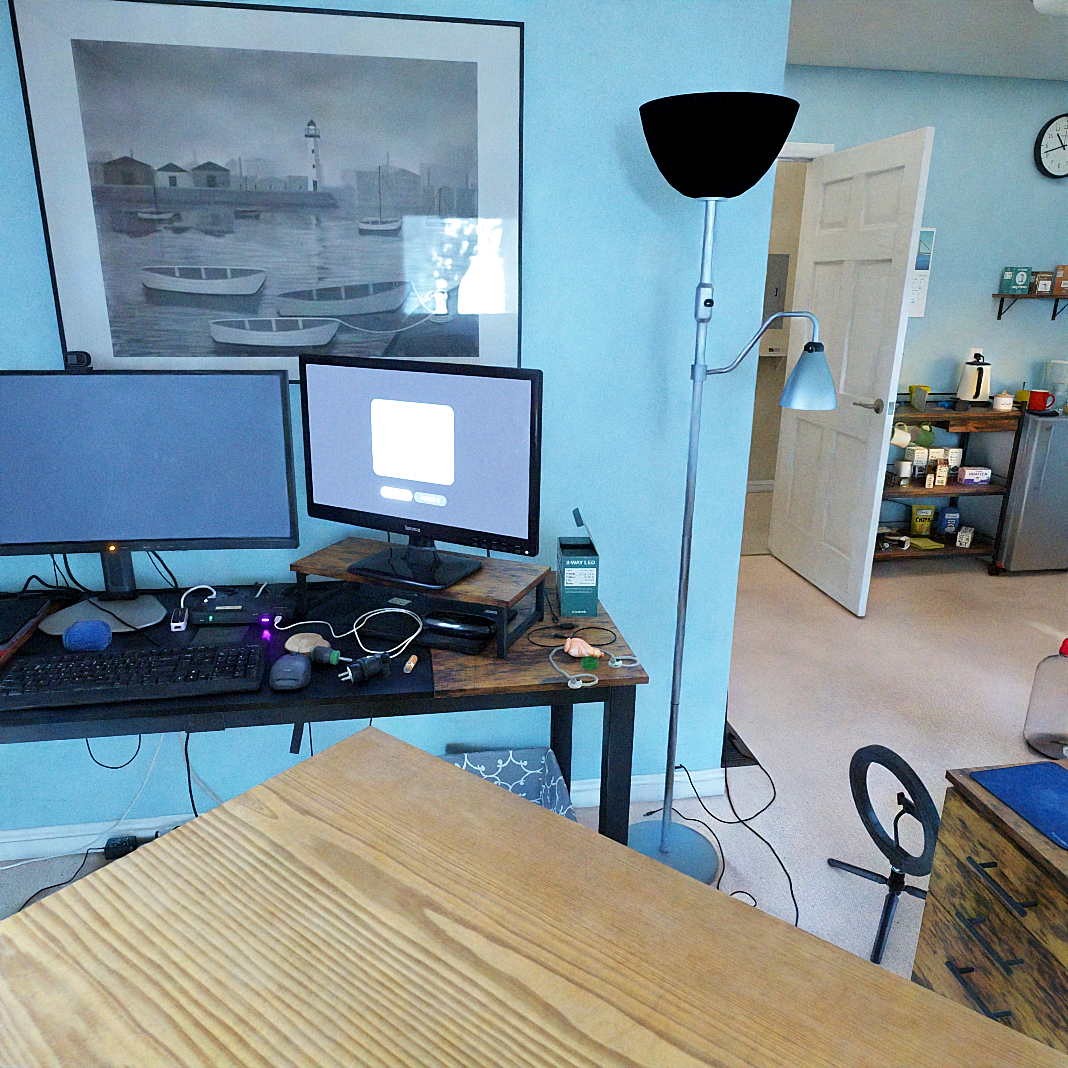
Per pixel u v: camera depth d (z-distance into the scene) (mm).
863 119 4006
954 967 1511
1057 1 2748
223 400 1670
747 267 2017
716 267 2004
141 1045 529
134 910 641
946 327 4400
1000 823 1425
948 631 3646
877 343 3546
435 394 1594
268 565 2039
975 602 3985
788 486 4384
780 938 624
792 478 4360
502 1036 539
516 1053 528
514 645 1670
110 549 1714
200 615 1736
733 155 1556
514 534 1589
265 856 703
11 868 2113
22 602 1757
